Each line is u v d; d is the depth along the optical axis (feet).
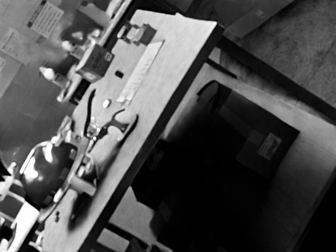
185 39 5.255
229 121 6.488
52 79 14.287
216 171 7.221
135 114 5.220
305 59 7.956
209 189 7.110
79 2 15.303
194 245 5.727
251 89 7.694
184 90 4.606
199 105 9.299
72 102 14.031
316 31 8.153
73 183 4.922
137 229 10.249
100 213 4.557
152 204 8.057
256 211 5.794
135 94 5.894
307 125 5.834
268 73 4.835
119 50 8.912
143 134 4.694
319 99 4.941
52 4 15.148
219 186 6.898
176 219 6.746
